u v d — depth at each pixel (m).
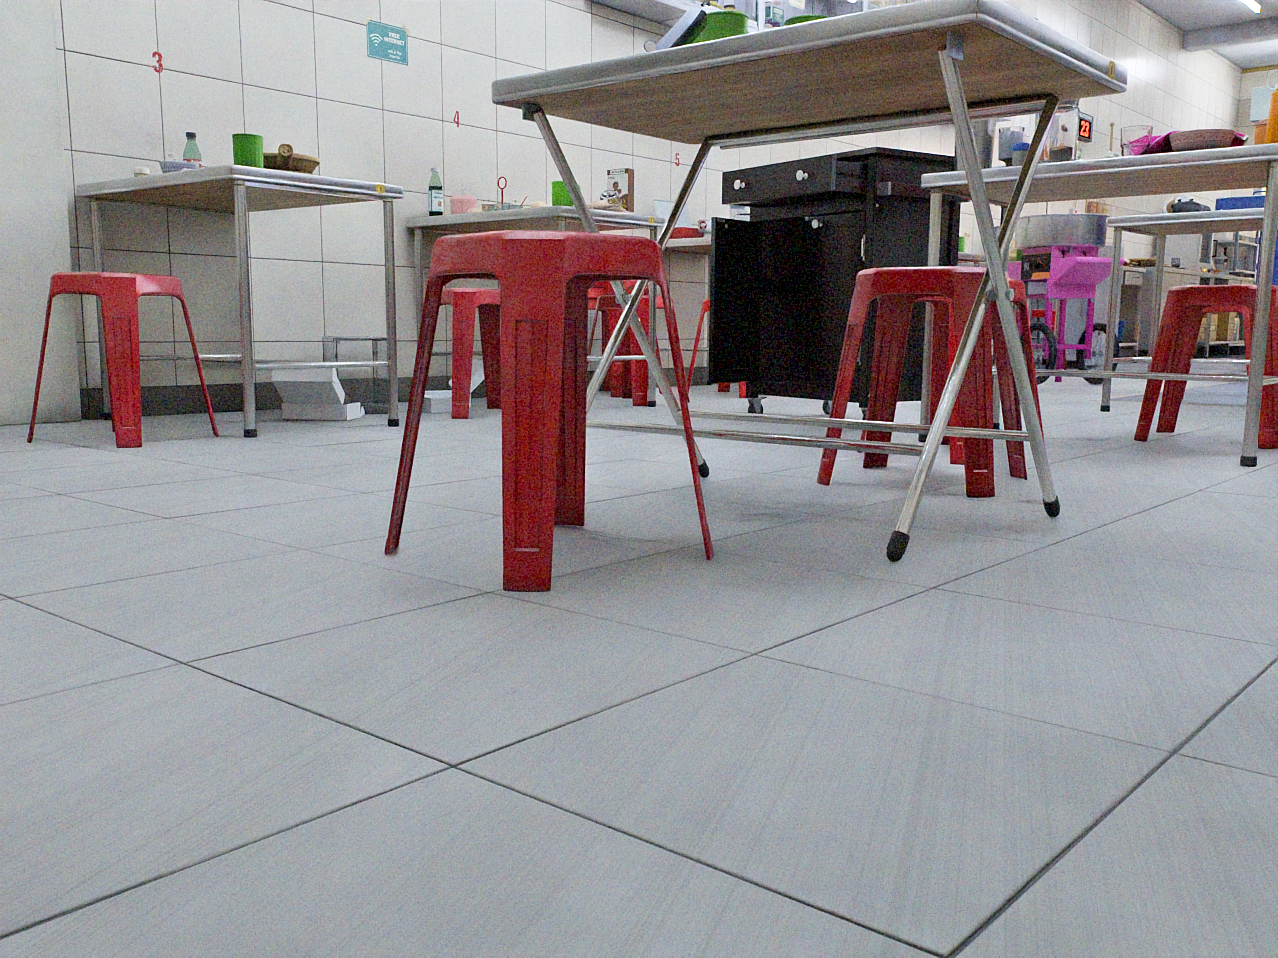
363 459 2.786
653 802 0.807
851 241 3.620
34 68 3.536
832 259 3.694
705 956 0.612
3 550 1.666
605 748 0.908
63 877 0.697
